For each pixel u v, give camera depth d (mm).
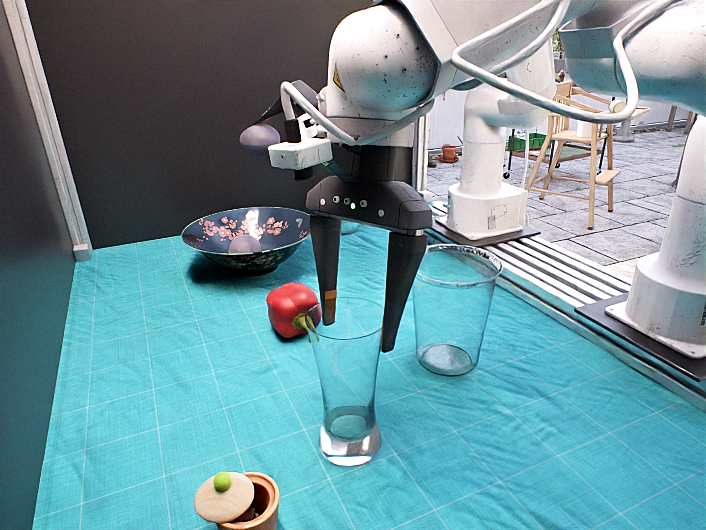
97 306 820
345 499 464
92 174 994
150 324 764
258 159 1123
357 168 411
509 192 948
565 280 785
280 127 1115
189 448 527
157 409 585
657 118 6572
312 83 1107
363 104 369
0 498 389
